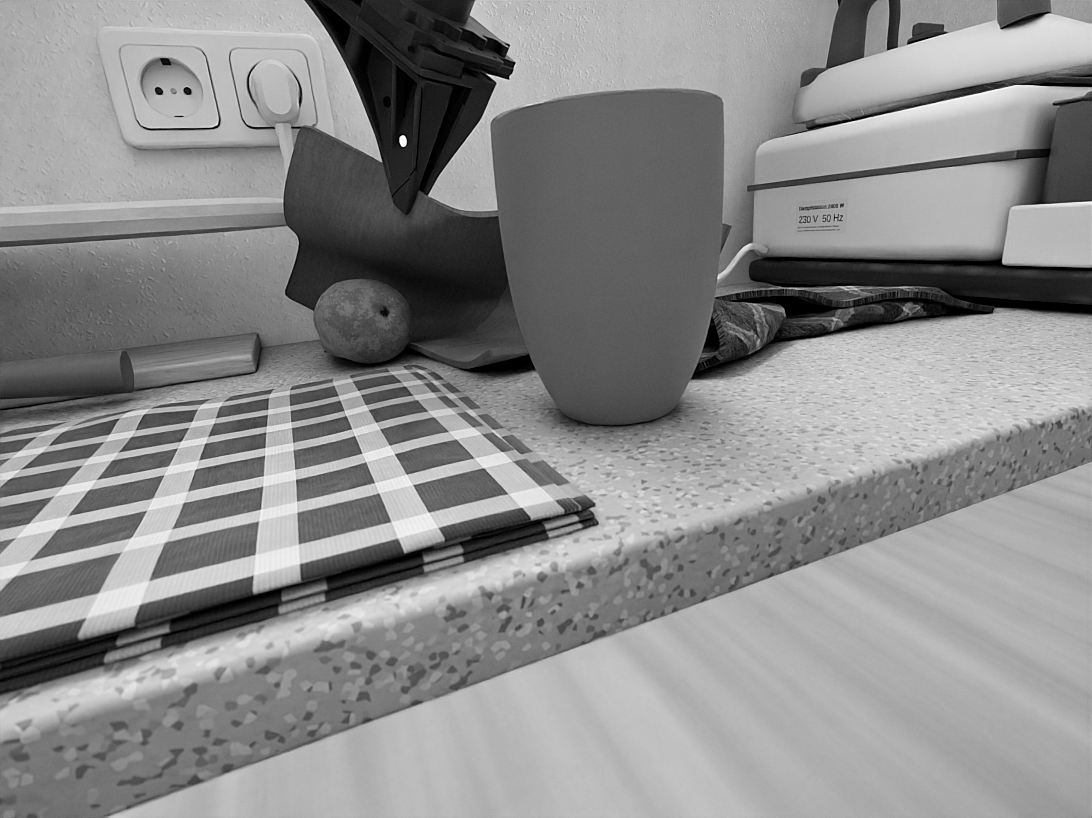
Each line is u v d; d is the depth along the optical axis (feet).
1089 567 0.436
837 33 1.988
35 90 1.398
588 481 0.644
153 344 1.619
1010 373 0.906
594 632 0.523
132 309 1.580
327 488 0.626
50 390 1.094
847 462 0.640
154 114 1.466
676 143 0.652
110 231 1.215
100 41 1.398
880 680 0.349
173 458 0.762
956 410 0.769
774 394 0.895
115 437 0.871
